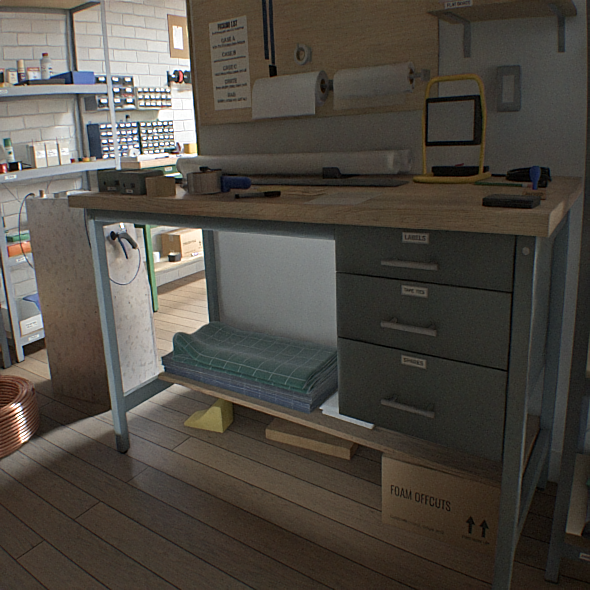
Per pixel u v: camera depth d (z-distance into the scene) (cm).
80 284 241.0
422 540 158.9
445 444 127.0
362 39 184.3
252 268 238.7
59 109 355.4
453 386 122.6
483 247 111.9
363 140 194.1
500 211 103.6
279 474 193.3
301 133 208.8
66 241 238.7
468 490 149.8
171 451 211.7
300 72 201.3
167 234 430.1
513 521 120.6
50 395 264.6
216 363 202.7
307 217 129.9
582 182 155.4
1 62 316.3
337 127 199.1
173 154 417.8
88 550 162.5
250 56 212.9
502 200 106.7
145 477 196.7
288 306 231.2
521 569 144.6
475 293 115.0
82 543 165.5
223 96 225.1
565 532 137.6
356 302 132.9
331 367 196.9
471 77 149.2
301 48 193.2
